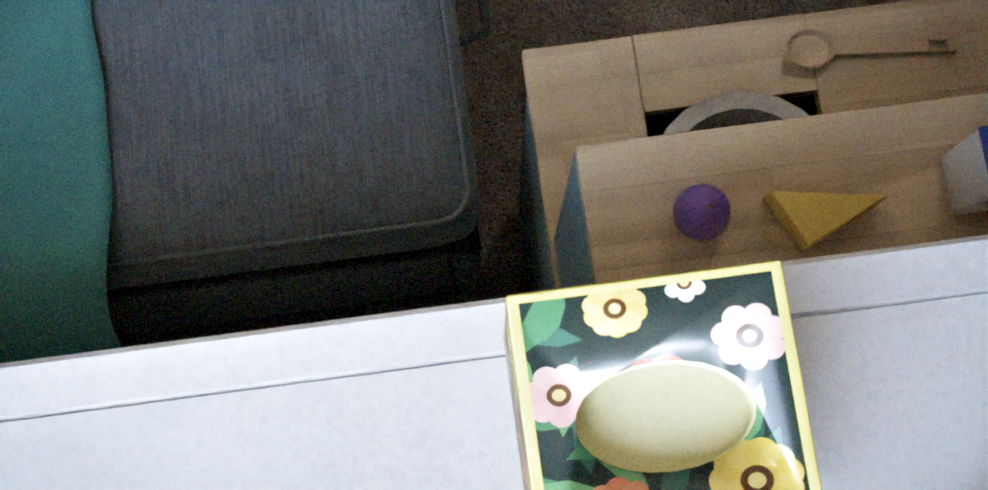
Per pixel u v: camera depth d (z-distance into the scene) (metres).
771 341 0.495
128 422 0.618
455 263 1.345
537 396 0.492
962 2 1.130
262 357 0.624
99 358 0.625
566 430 0.489
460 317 0.627
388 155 1.197
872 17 1.128
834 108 1.112
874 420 0.615
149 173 1.196
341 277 1.331
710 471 0.486
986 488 0.608
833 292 0.627
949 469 0.610
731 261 0.789
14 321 1.177
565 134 1.111
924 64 1.119
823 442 0.613
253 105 1.201
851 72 1.119
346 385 0.621
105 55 1.219
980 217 0.792
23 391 0.622
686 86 1.118
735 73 1.120
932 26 1.126
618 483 0.485
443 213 1.200
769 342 0.495
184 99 1.211
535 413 0.491
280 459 0.614
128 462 0.615
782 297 0.498
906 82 1.116
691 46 1.125
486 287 1.612
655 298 0.499
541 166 1.105
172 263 1.196
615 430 0.503
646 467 0.500
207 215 1.189
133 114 1.209
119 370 0.623
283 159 1.194
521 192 1.512
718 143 0.803
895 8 1.130
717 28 1.128
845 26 1.127
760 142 0.803
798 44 1.120
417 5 1.232
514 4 1.685
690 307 0.498
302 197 1.191
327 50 1.208
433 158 1.202
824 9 1.679
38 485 0.613
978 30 1.125
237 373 0.622
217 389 0.621
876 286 0.627
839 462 0.611
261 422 0.618
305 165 1.193
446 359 0.623
